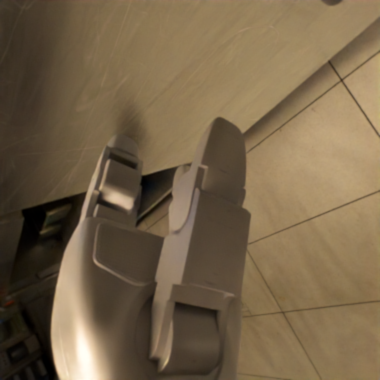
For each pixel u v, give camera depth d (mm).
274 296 1046
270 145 872
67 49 208
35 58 201
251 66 391
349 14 401
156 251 117
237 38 310
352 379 918
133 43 236
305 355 1027
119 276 98
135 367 79
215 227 97
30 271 1206
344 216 777
